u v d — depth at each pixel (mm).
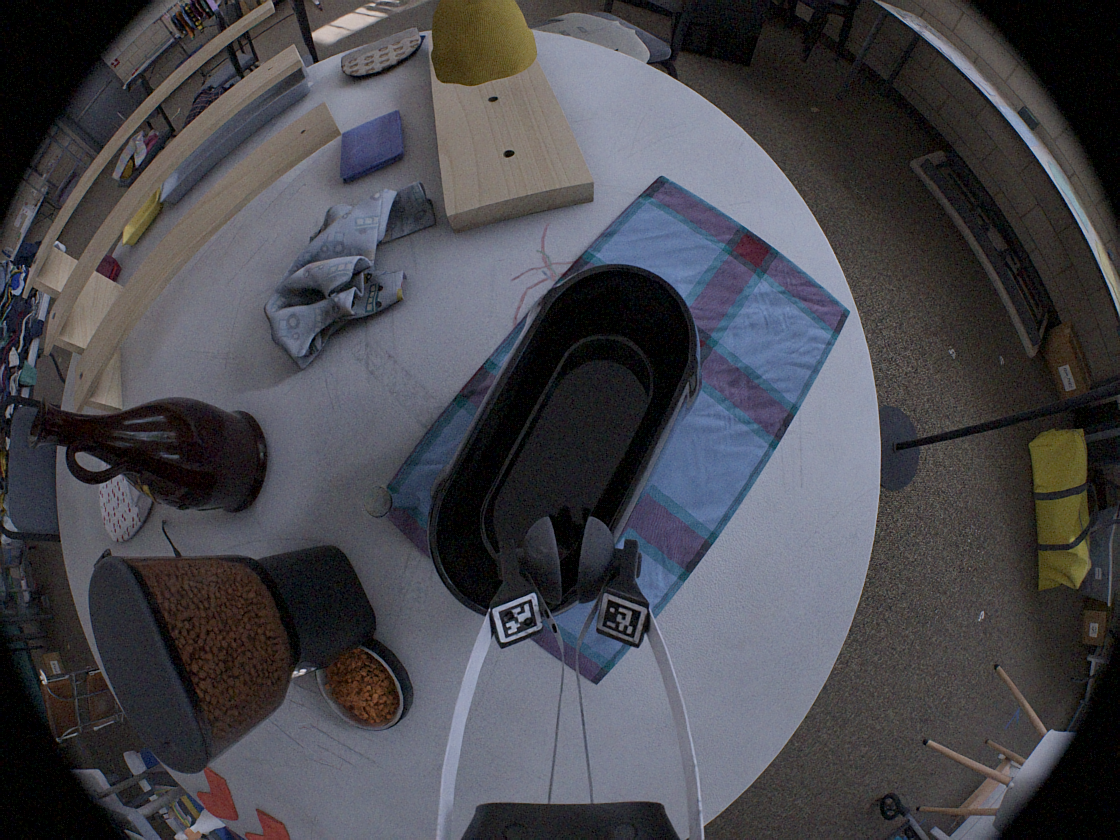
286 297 346
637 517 341
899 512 1020
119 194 1610
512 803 71
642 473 244
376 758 310
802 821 841
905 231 1180
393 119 416
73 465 130
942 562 978
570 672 323
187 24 959
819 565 326
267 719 316
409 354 372
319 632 249
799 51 1410
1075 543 650
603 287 300
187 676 115
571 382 352
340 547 347
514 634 148
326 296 338
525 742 312
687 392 257
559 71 436
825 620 317
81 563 353
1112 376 612
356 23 1632
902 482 1024
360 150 408
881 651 949
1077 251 644
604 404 348
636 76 430
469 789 303
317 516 352
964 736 807
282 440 366
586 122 413
